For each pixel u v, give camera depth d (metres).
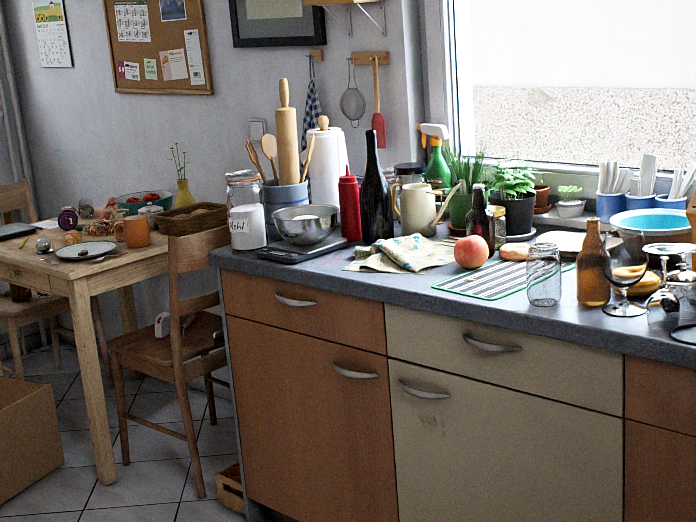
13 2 4.196
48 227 3.628
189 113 3.538
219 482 3.004
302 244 2.531
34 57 4.191
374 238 2.571
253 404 2.722
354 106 2.964
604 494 1.962
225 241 2.987
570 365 1.940
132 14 3.607
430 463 2.289
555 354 1.958
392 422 2.352
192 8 3.360
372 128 2.874
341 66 2.959
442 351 2.171
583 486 1.994
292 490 2.697
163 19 3.485
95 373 3.121
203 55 3.375
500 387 2.084
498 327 2.043
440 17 2.722
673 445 1.823
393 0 2.756
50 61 4.091
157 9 3.496
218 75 3.371
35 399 3.251
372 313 2.296
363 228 2.585
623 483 1.928
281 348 2.570
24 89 4.319
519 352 2.021
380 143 2.866
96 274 3.090
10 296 3.861
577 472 1.995
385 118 2.889
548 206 2.582
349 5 2.872
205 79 3.409
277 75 3.165
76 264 3.069
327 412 2.505
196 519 2.967
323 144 2.763
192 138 3.564
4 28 4.224
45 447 3.309
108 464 3.206
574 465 1.996
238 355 2.712
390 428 2.355
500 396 2.087
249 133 3.335
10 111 4.349
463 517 2.258
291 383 2.579
